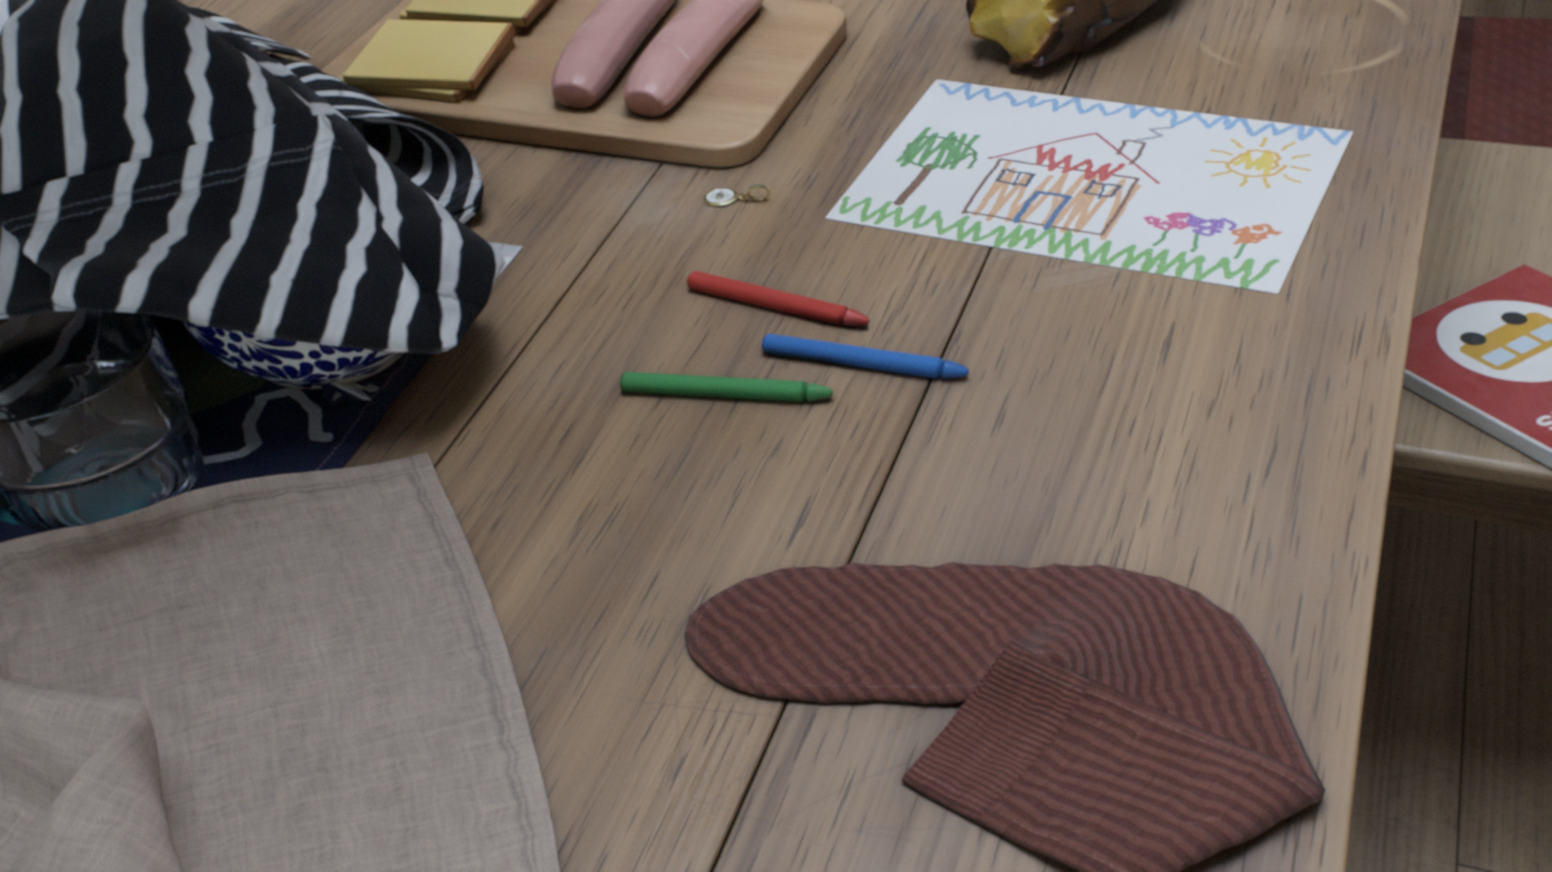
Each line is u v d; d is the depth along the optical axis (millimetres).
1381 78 848
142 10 687
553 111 864
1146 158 810
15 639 617
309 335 634
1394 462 1041
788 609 592
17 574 637
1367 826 1327
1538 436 1009
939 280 748
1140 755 526
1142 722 533
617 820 536
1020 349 705
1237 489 630
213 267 633
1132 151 816
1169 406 669
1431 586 1512
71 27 679
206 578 635
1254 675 556
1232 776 513
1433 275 1162
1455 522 1570
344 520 654
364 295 641
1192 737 526
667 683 578
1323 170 789
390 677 590
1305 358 686
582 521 645
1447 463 1027
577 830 535
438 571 629
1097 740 533
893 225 784
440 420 700
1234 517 619
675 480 659
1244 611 583
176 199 661
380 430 698
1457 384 1050
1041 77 880
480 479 669
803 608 592
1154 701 550
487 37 905
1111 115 843
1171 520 620
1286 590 589
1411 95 833
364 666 595
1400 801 1342
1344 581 590
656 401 698
